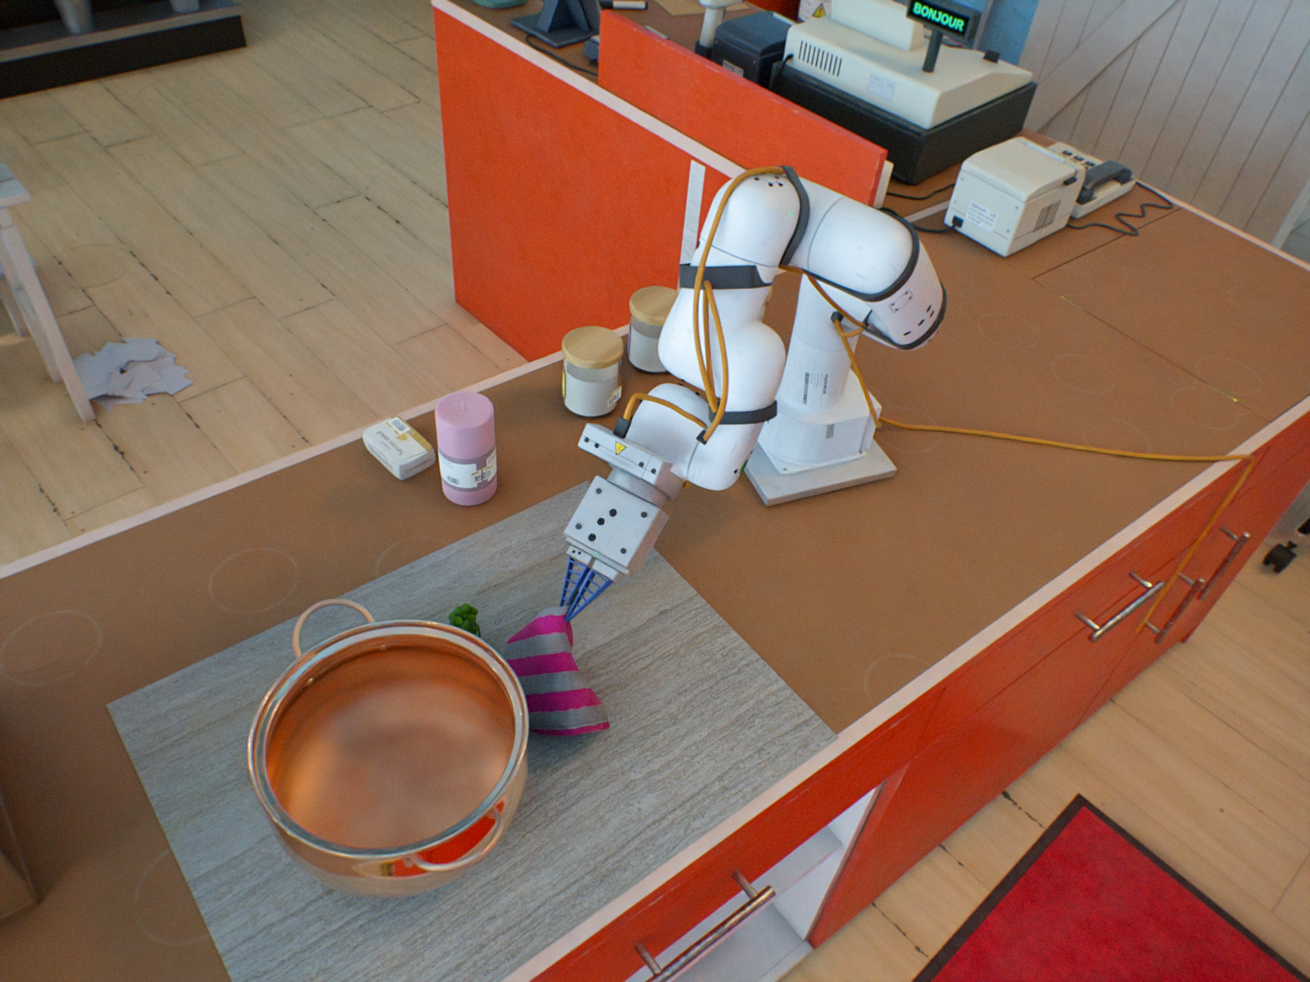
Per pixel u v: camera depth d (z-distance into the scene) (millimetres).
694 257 946
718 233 915
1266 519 1939
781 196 911
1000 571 1232
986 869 1910
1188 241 1852
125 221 3257
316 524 1202
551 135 2338
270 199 3420
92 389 2649
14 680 1022
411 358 2871
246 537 1180
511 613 1129
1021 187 1685
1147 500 1343
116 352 2763
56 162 3484
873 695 1088
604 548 992
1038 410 1463
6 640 1055
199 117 3794
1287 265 1816
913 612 1175
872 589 1196
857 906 1703
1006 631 1166
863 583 1201
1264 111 2988
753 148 1884
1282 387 1549
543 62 2238
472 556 1184
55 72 3838
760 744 1034
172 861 904
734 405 950
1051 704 1681
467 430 1154
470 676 1007
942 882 1885
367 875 826
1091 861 1931
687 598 1163
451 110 2616
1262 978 1796
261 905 882
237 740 992
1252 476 1554
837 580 1202
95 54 3895
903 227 947
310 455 1284
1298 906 1903
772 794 996
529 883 913
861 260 937
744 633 1135
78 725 992
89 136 3629
